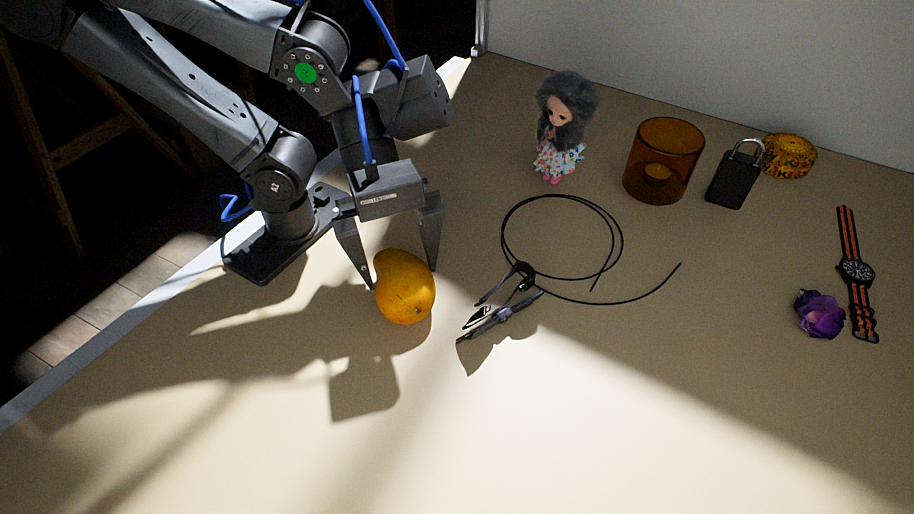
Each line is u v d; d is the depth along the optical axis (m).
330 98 0.510
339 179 0.790
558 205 0.757
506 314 0.590
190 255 1.746
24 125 1.450
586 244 0.705
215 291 0.642
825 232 0.726
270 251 0.674
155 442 0.514
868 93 0.778
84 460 0.502
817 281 0.666
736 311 0.632
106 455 0.506
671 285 0.658
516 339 0.600
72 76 2.029
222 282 0.651
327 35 0.495
